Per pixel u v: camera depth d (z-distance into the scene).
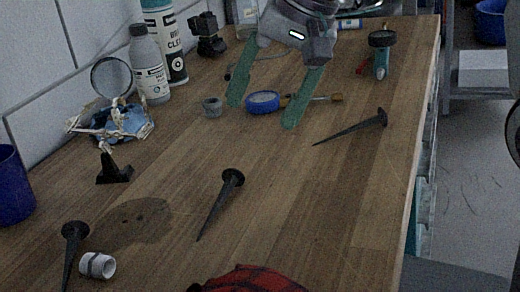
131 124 0.928
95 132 0.778
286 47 1.310
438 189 2.244
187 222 0.688
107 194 0.781
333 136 0.832
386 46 1.124
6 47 0.849
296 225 0.651
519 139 0.399
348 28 1.362
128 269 0.620
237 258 0.610
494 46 3.680
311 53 0.521
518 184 2.200
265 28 0.584
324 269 0.574
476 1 4.228
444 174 2.340
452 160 2.434
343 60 1.167
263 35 0.600
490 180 2.253
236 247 0.628
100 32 1.070
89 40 1.039
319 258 0.591
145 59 1.027
